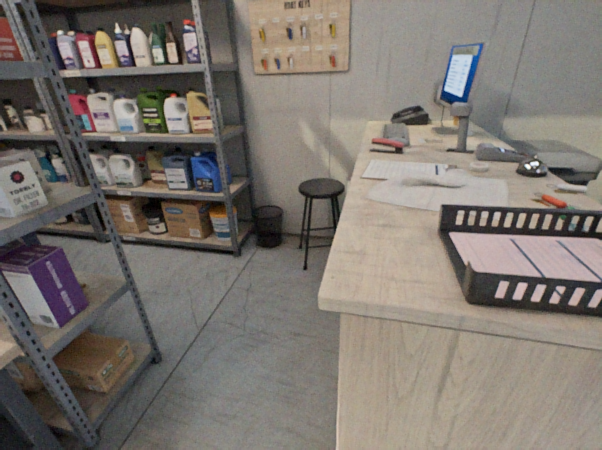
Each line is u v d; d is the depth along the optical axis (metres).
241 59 2.164
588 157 1.490
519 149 1.642
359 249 0.639
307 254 2.205
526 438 0.551
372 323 0.516
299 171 2.442
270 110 2.278
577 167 1.486
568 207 0.743
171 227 2.539
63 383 1.080
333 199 2.289
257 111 2.305
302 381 1.445
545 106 1.866
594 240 0.616
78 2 2.125
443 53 1.868
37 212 0.970
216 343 1.668
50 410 1.268
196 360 1.575
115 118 2.241
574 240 0.620
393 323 0.506
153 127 2.164
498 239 0.637
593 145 1.898
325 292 0.521
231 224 2.297
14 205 0.928
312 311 1.857
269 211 2.681
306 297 1.973
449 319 0.475
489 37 1.782
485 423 0.559
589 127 1.862
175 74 2.329
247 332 1.729
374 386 0.587
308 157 2.372
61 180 2.594
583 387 0.472
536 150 1.610
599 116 1.826
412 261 0.593
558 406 0.501
